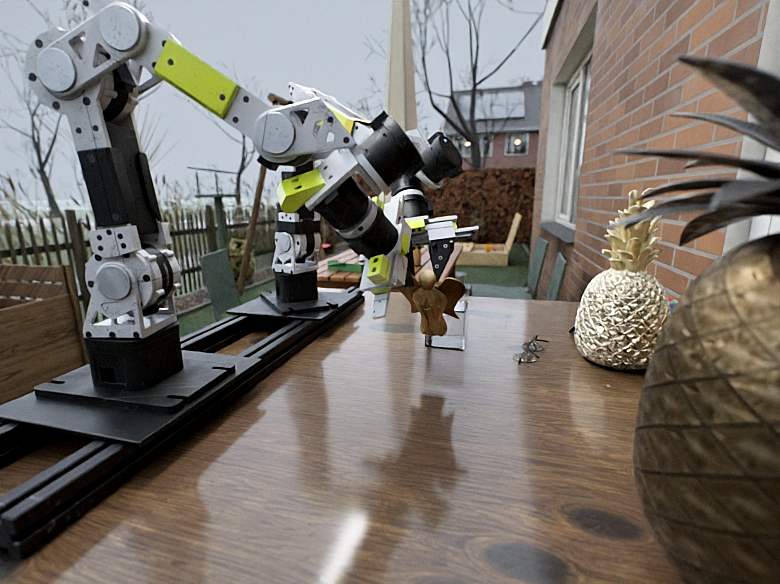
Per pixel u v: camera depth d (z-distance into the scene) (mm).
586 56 3056
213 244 5405
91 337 510
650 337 642
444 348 792
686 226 347
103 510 392
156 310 535
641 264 661
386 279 499
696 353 252
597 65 2125
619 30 1766
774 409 211
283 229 895
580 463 450
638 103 1479
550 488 413
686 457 251
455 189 9811
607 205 1804
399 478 429
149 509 392
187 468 450
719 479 233
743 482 222
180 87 433
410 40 2452
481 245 7834
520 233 9660
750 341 224
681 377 259
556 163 4017
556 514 379
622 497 400
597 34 2163
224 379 561
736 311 236
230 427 529
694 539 251
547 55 4372
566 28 3199
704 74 230
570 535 356
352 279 2104
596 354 684
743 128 285
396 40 2425
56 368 2608
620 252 650
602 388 622
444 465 449
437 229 664
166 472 444
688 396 252
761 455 215
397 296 1206
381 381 654
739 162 234
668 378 270
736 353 229
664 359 280
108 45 425
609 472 435
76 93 443
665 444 267
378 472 439
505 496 402
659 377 281
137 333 499
